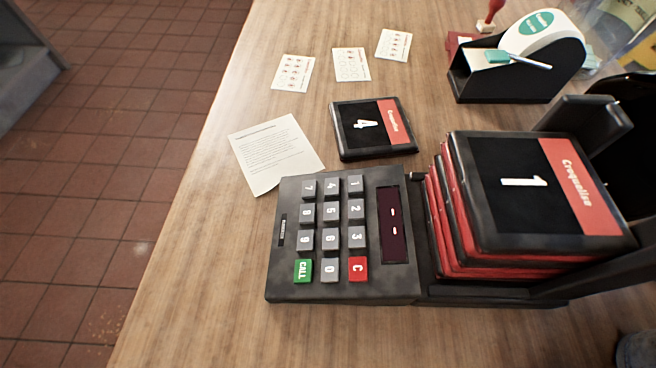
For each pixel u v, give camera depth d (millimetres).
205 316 254
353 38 493
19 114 1602
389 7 552
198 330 248
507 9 557
